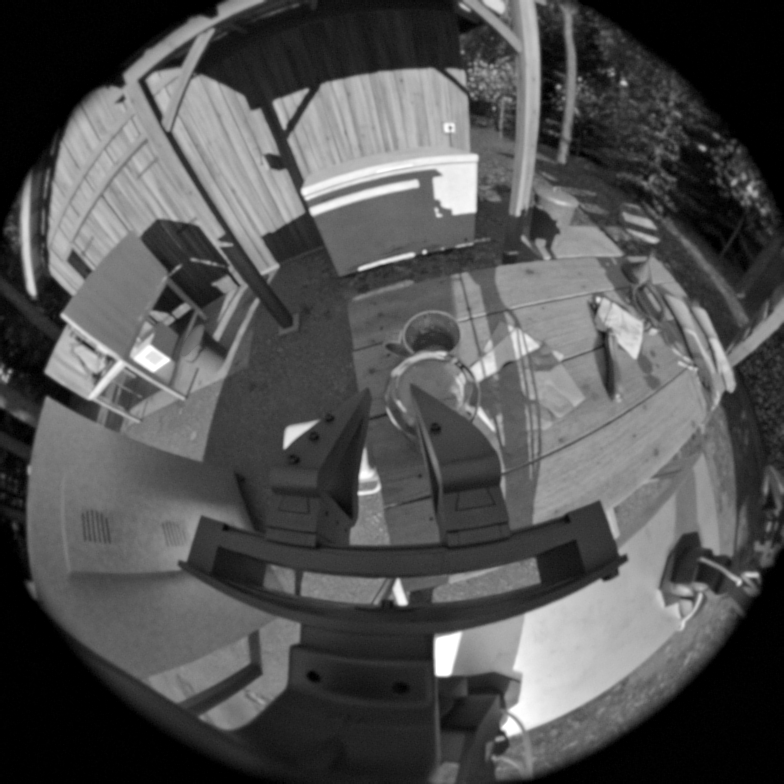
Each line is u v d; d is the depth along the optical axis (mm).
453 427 84
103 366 1061
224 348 1697
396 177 1148
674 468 336
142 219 967
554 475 300
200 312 1929
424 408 102
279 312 1484
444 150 1152
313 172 1410
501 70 2541
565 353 386
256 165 1166
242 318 1893
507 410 359
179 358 1567
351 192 1187
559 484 291
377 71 663
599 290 442
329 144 1214
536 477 306
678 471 319
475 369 402
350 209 1298
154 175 715
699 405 245
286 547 56
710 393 238
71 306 417
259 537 61
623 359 352
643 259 480
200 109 471
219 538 56
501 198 2263
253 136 922
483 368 400
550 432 331
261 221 1658
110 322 795
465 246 1796
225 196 1286
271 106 744
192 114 468
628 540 249
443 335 393
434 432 83
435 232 1594
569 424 329
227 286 2128
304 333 1612
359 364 450
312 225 1883
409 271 1728
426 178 1179
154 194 861
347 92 812
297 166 1314
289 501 68
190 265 1691
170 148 331
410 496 330
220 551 54
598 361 364
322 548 59
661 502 264
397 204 1334
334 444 83
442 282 516
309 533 60
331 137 1160
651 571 183
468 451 70
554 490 289
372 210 1341
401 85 808
